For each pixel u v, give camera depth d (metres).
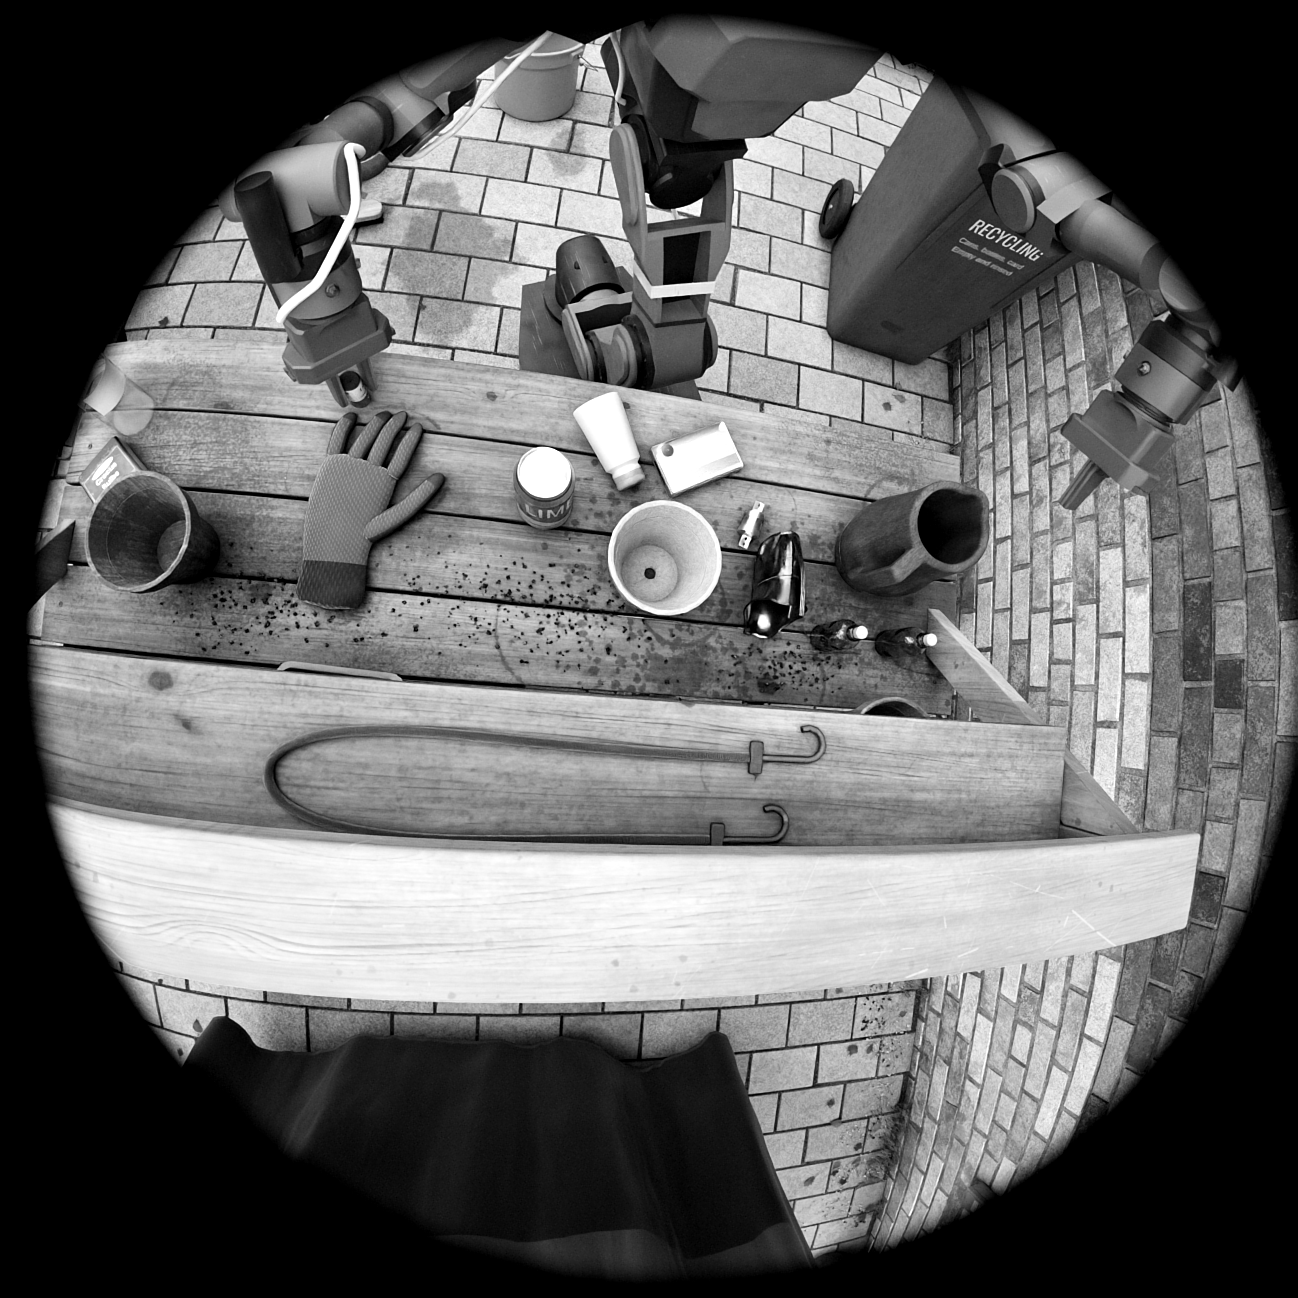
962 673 0.723
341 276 0.471
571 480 0.586
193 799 0.378
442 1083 1.194
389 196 1.522
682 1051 1.608
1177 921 0.431
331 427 0.641
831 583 0.773
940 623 0.775
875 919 0.362
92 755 0.360
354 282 0.491
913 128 1.273
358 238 1.499
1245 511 0.951
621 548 0.655
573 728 0.443
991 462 1.732
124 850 0.266
